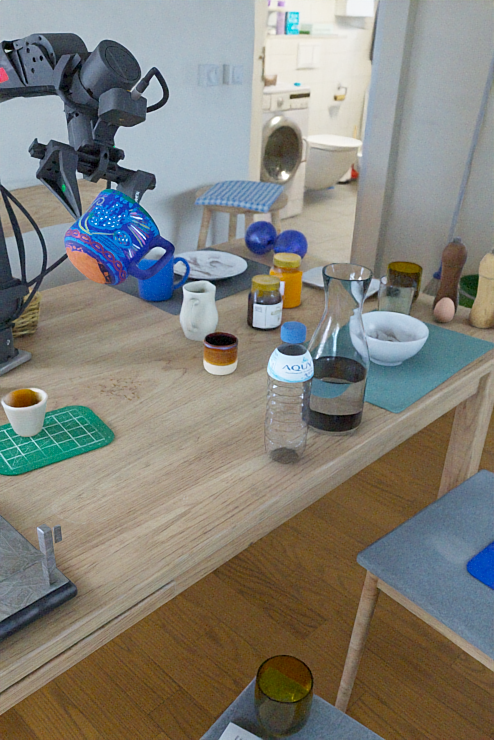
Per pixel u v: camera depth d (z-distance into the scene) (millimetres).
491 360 1340
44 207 2008
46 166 842
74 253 805
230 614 1731
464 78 3093
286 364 931
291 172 4631
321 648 1652
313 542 1974
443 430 2524
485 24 2959
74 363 1258
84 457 1006
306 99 4533
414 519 1366
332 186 5693
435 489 2214
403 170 3447
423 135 3315
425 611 1213
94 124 873
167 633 1672
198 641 1655
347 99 5832
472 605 1175
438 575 1234
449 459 1617
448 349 1369
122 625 797
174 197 2519
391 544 1300
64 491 936
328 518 2068
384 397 1191
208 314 1332
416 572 1238
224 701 1517
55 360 1265
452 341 1403
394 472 2285
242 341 1367
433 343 1390
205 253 1765
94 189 2092
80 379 1207
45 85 870
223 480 972
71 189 833
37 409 1015
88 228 795
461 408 1550
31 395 1055
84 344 1327
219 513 909
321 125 5452
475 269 3347
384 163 3429
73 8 1998
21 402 1054
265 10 3829
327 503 2130
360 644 1371
